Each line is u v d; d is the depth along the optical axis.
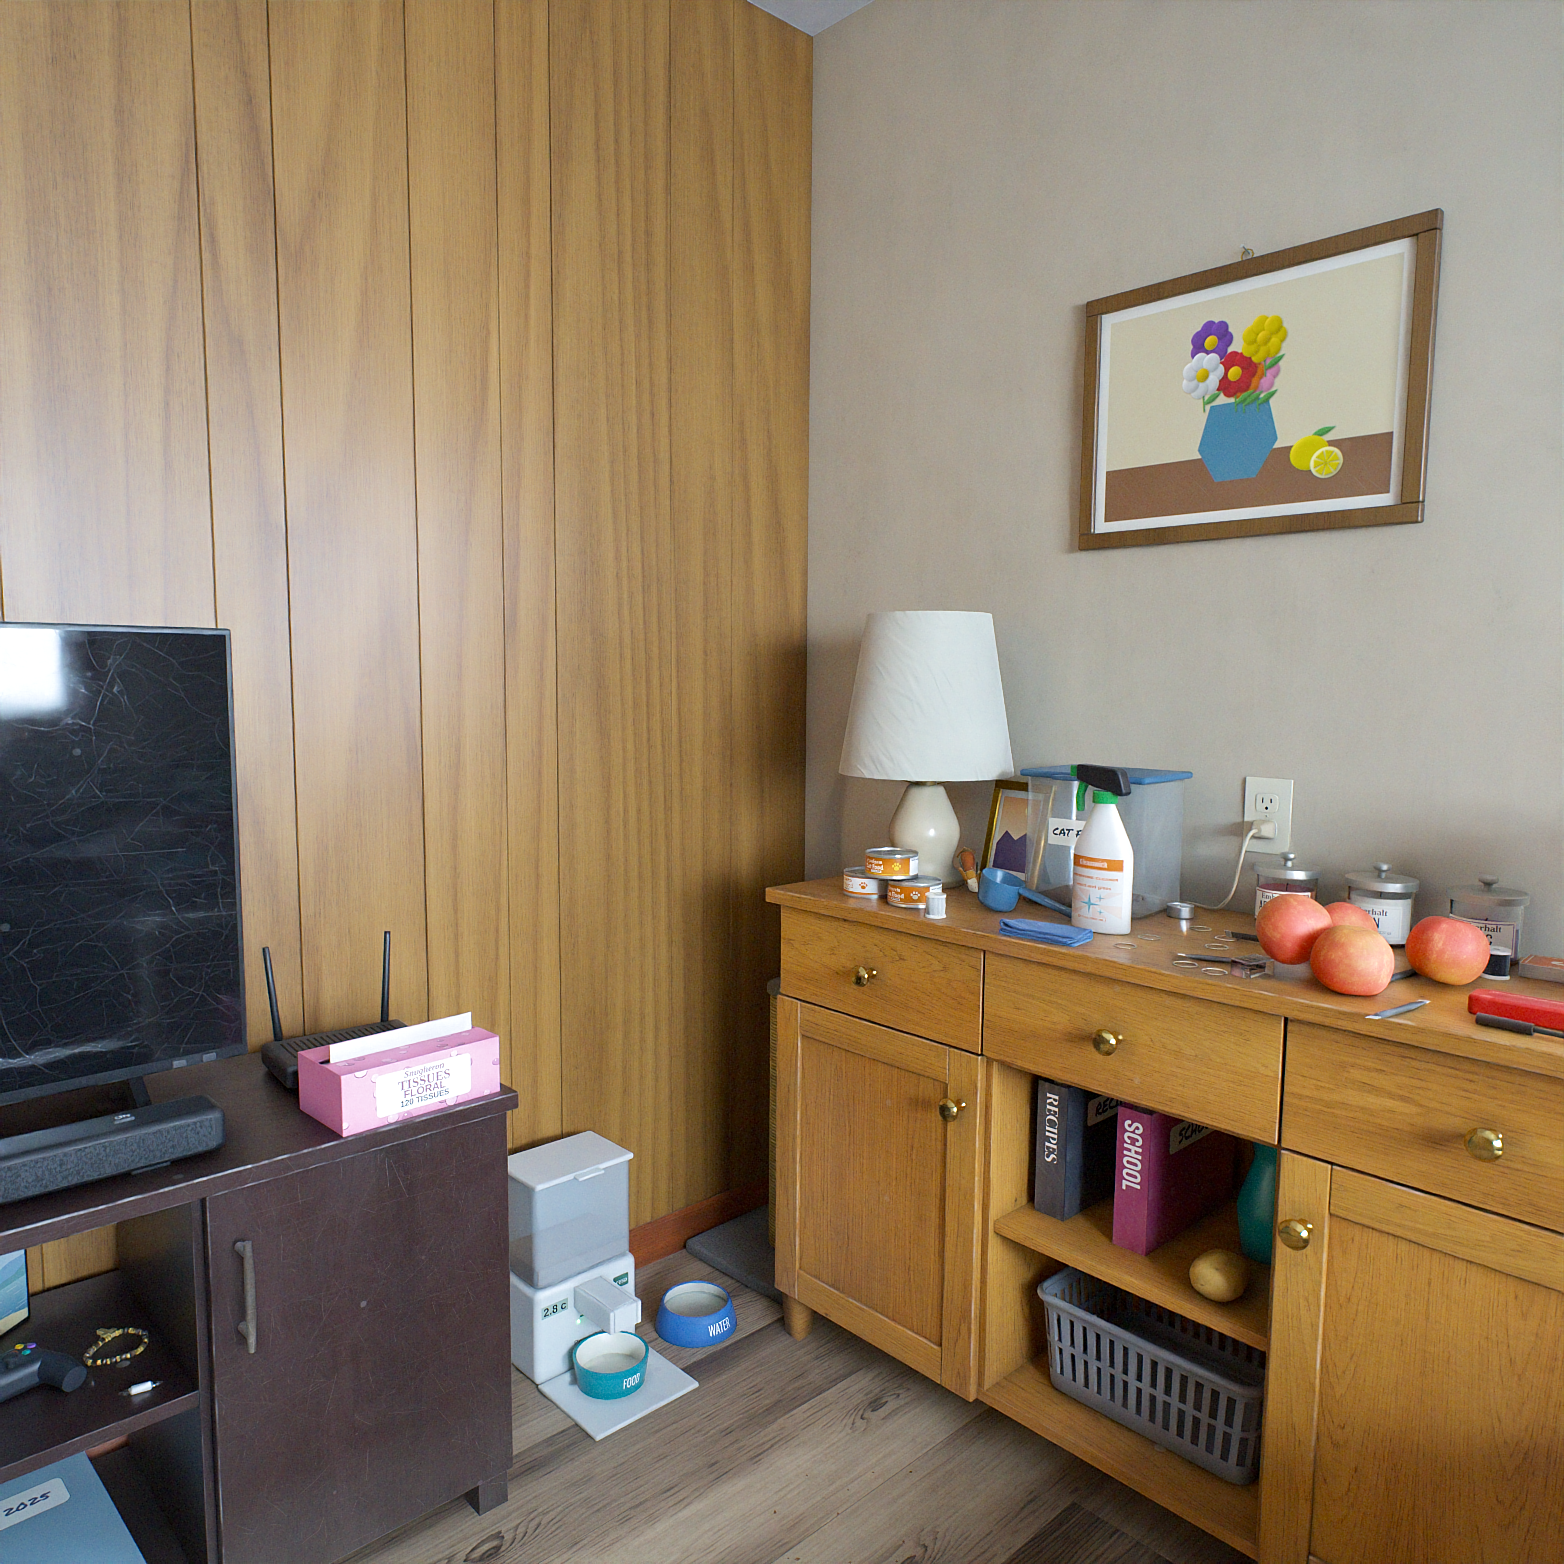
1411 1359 1.210
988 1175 1.629
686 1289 2.070
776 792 2.364
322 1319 1.355
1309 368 1.600
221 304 1.570
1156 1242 1.558
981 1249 1.647
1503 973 1.338
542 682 1.964
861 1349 1.942
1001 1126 1.635
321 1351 1.358
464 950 1.903
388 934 1.685
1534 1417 1.128
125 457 1.506
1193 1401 1.492
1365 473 1.556
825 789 2.379
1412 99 1.492
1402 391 1.514
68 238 1.443
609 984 2.112
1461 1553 1.185
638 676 2.101
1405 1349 1.214
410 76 1.724
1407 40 1.492
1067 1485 1.618
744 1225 2.321
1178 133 1.729
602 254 1.977
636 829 2.126
